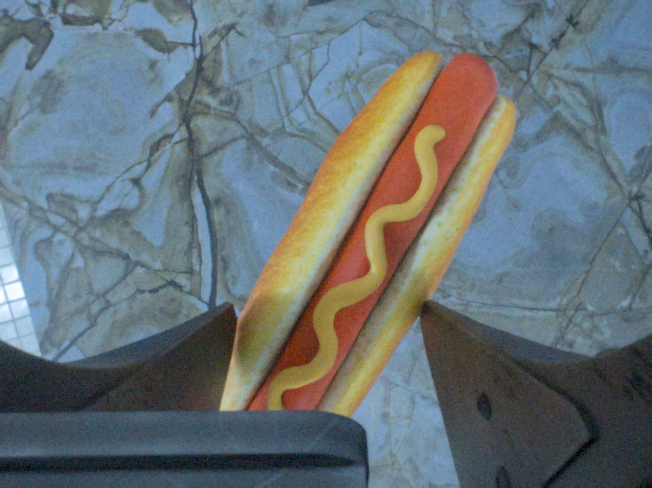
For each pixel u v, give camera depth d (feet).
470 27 1.207
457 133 0.450
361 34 1.206
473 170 0.464
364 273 0.462
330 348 0.453
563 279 1.207
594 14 1.208
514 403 0.277
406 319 0.489
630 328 1.207
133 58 1.203
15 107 1.202
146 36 1.204
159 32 1.204
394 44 1.206
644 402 0.171
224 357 0.458
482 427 0.333
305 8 1.205
